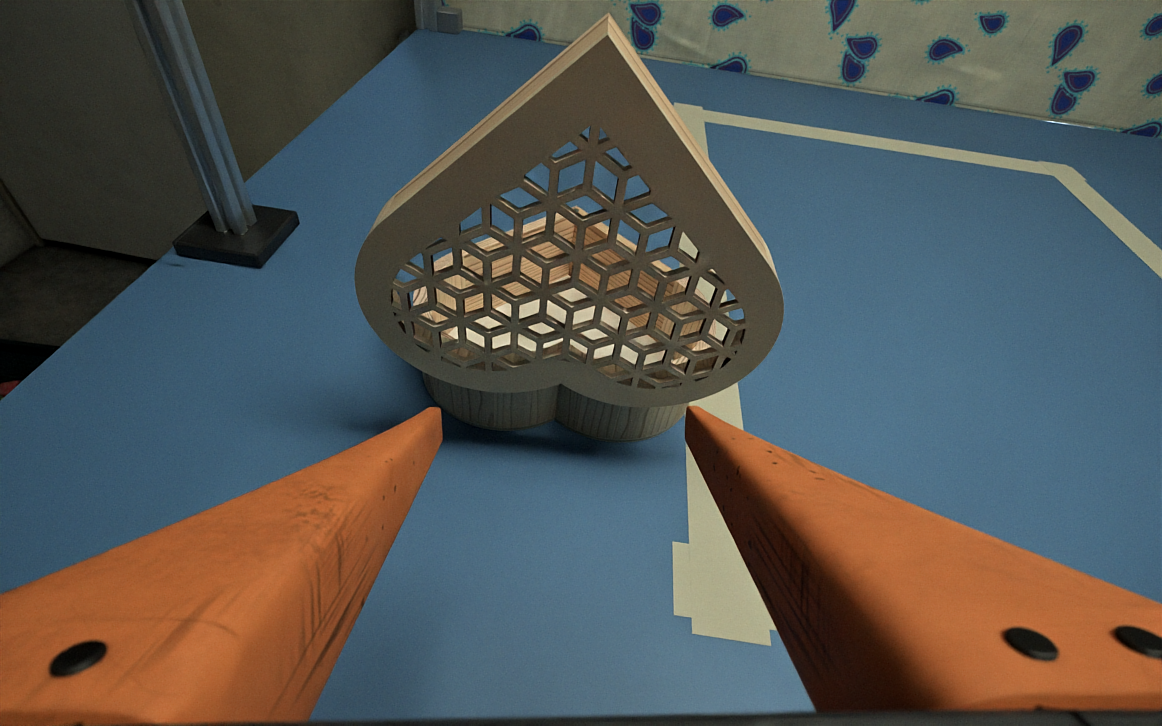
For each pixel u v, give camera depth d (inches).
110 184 49.98
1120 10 27.66
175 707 2.12
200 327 13.49
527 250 7.85
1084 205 24.02
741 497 4.48
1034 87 30.43
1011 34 28.86
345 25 38.17
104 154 47.83
